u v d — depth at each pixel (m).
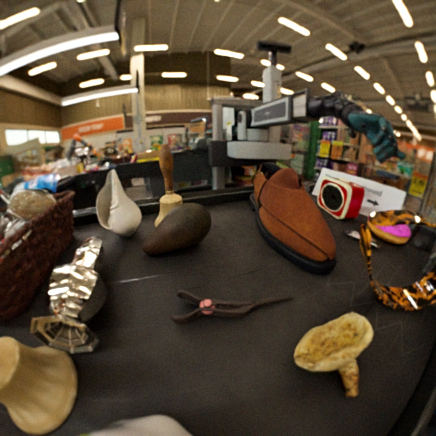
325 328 0.104
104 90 2.386
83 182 1.433
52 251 0.181
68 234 0.238
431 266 0.124
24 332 0.078
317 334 0.104
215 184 1.094
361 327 0.074
